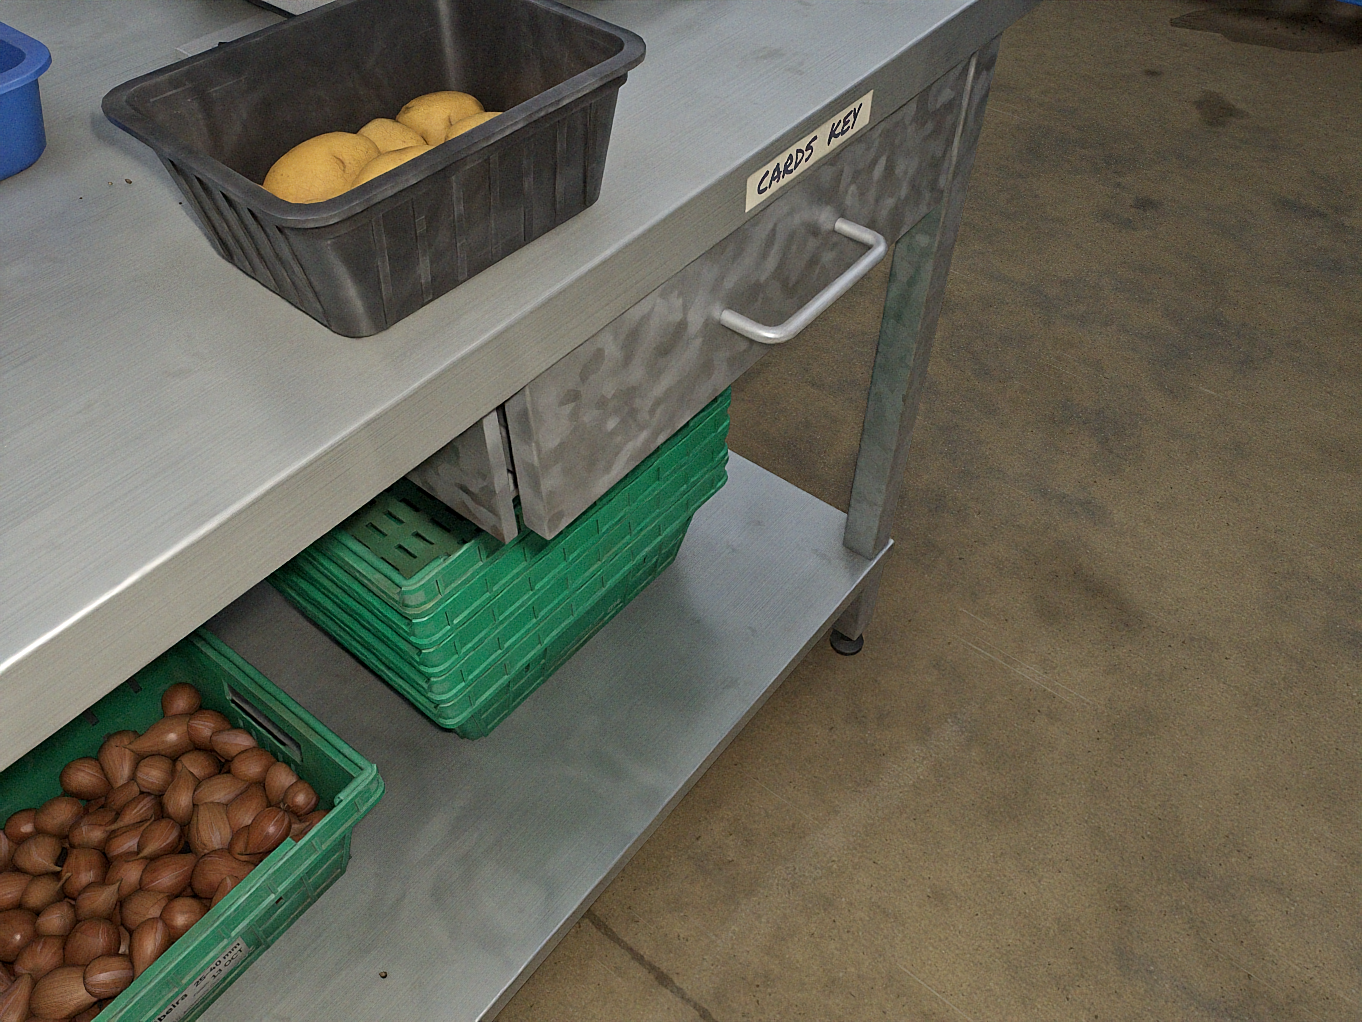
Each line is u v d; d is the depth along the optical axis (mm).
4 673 329
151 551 358
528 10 480
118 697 967
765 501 1267
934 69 655
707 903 1143
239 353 428
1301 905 1143
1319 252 1954
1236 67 2444
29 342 432
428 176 394
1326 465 1587
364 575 811
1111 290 1878
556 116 431
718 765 1253
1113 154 2188
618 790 1015
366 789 852
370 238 392
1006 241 1980
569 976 1092
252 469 384
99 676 359
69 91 574
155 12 641
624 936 1119
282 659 1115
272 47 456
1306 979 1092
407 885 953
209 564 374
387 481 428
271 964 907
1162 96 2353
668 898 1146
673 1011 1070
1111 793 1230
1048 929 1125
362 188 372
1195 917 1134
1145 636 1378
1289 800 1225
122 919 865
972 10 659
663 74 590
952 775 1245
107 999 843
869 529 1173
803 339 1787
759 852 1181
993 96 2356
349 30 479
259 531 385
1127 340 1784
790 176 572
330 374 419
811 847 1185
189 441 394
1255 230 2002
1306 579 1441
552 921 931
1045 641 1372
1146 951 1110
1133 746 1271
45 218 492
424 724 1063
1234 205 2059
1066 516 1518
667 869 1168
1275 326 1809
